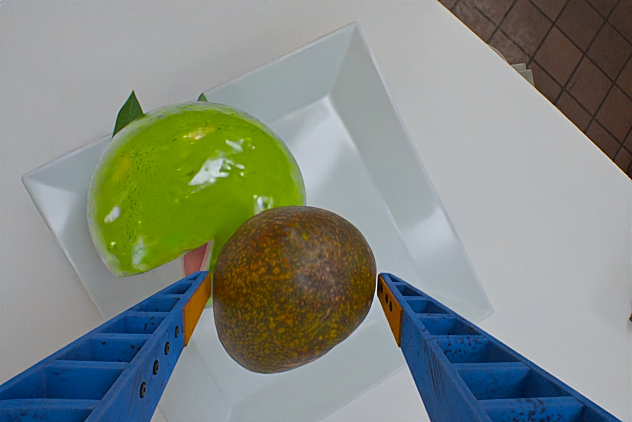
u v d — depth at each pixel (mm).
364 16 383
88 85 337
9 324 331
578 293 442
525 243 426
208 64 356
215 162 226
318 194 372
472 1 1286
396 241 389
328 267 158
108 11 338
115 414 87
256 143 242
